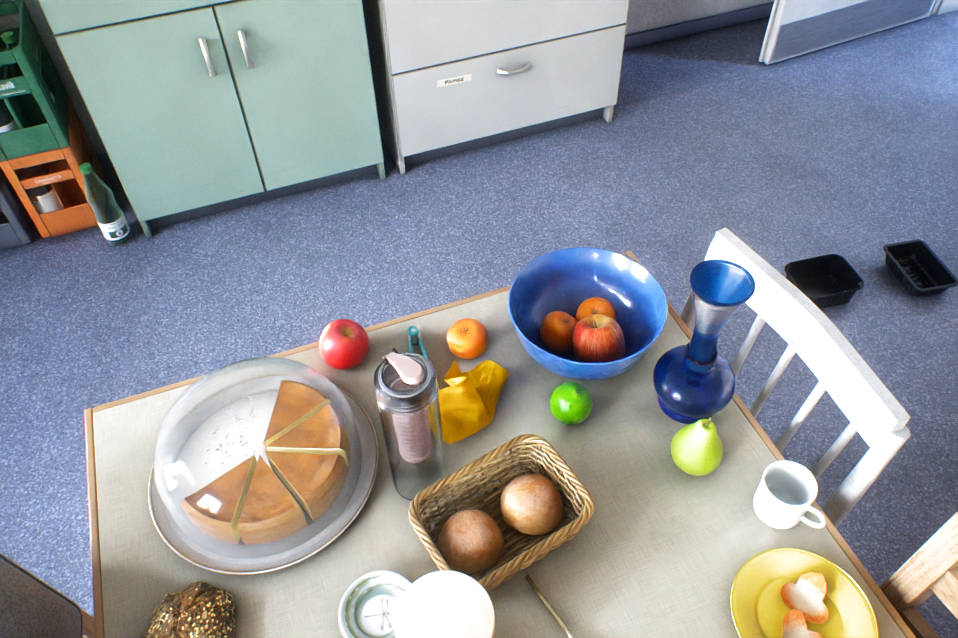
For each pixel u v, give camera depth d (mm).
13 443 1996
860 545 1753
